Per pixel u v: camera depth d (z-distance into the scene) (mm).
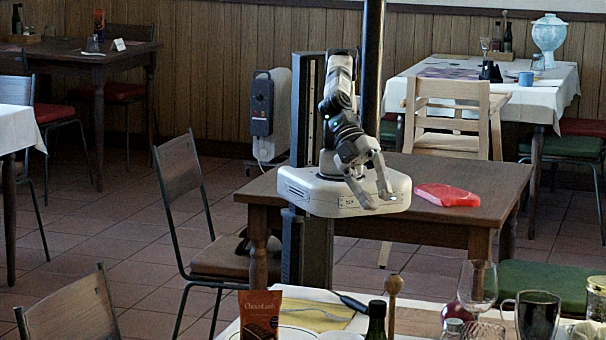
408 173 3988
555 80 6196
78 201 6518
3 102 5386
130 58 6925
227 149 7687
